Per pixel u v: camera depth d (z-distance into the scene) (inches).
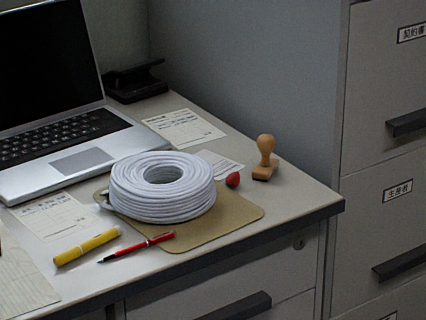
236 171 58.76
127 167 56.55
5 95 64.37
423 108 63.53
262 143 58.76
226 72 68.43
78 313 48.60
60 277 50.17
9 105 64.62
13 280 49.86
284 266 58.80
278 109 63.96
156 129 66.61
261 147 58.92
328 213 57.21
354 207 63.65
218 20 67.27
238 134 65.73
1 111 64.29
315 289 61.80
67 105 67.34
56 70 66.58
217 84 70.06
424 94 63.04
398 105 61.88
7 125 64.65
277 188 58.68
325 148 60.56
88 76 68.18
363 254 66.55
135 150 62.27
